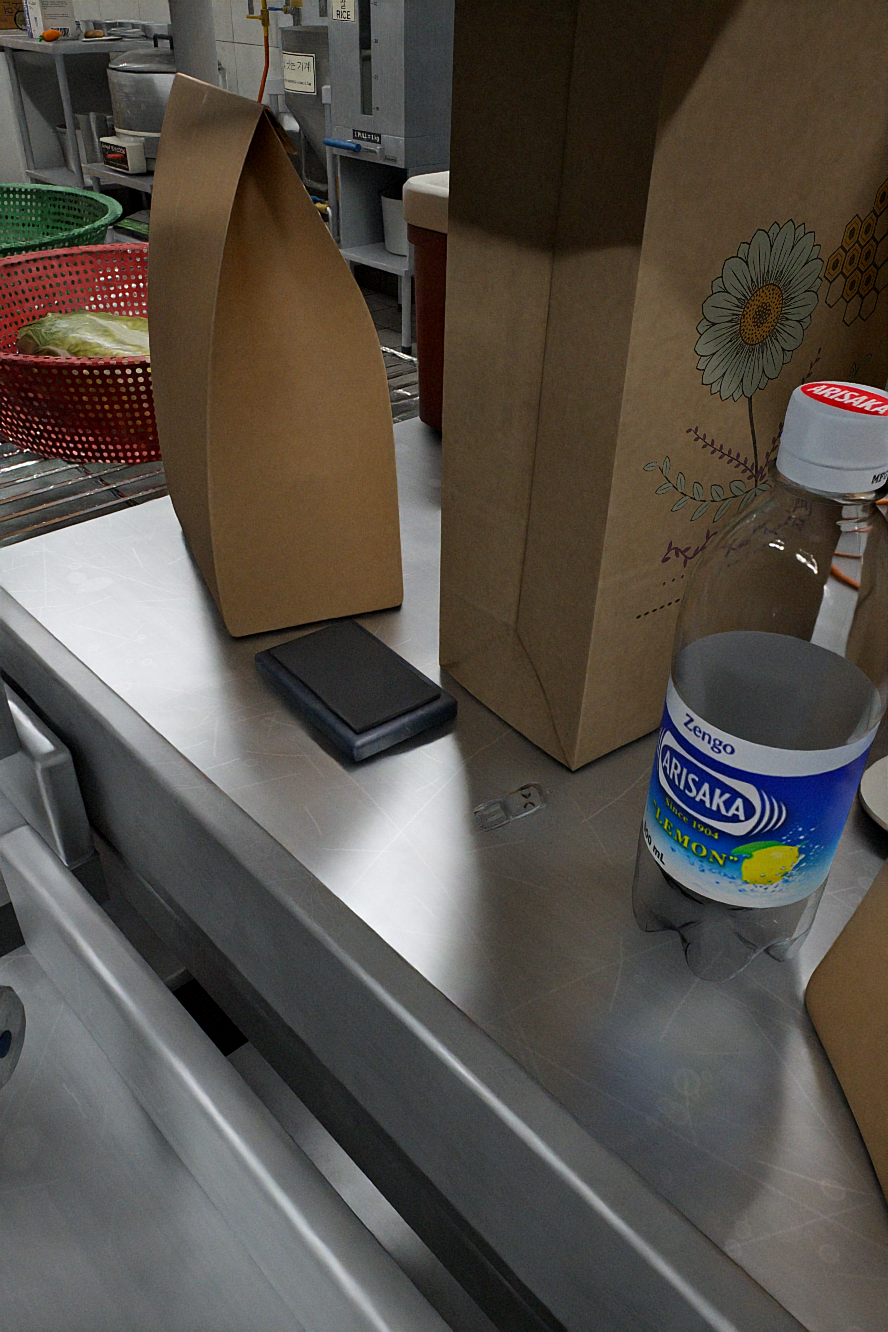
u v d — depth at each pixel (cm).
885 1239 31.1
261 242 50.1
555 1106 25.9
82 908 33.6
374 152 330.6
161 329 55.8
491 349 43.6
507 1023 37.2
